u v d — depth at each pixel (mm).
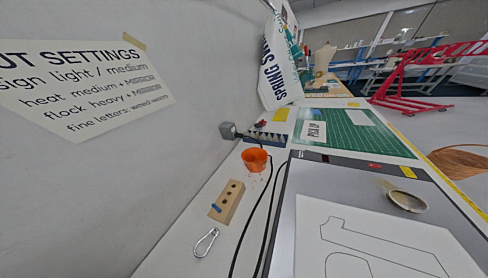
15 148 143
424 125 1817
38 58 144
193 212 400
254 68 723
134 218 277
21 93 139
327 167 445
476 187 1027
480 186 1030
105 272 247
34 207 161
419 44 3487
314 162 472
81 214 201
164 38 261
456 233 261
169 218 368
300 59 4408
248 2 528
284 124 834
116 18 194
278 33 623
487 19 2886
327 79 1898
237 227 349
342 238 274
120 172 237
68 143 176
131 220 272
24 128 145
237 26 489
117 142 225
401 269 227
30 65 141
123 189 247
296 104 1132
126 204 257
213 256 303
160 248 329
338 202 340
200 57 356
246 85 670
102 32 184
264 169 514
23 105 141
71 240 197
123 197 250
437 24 3165
